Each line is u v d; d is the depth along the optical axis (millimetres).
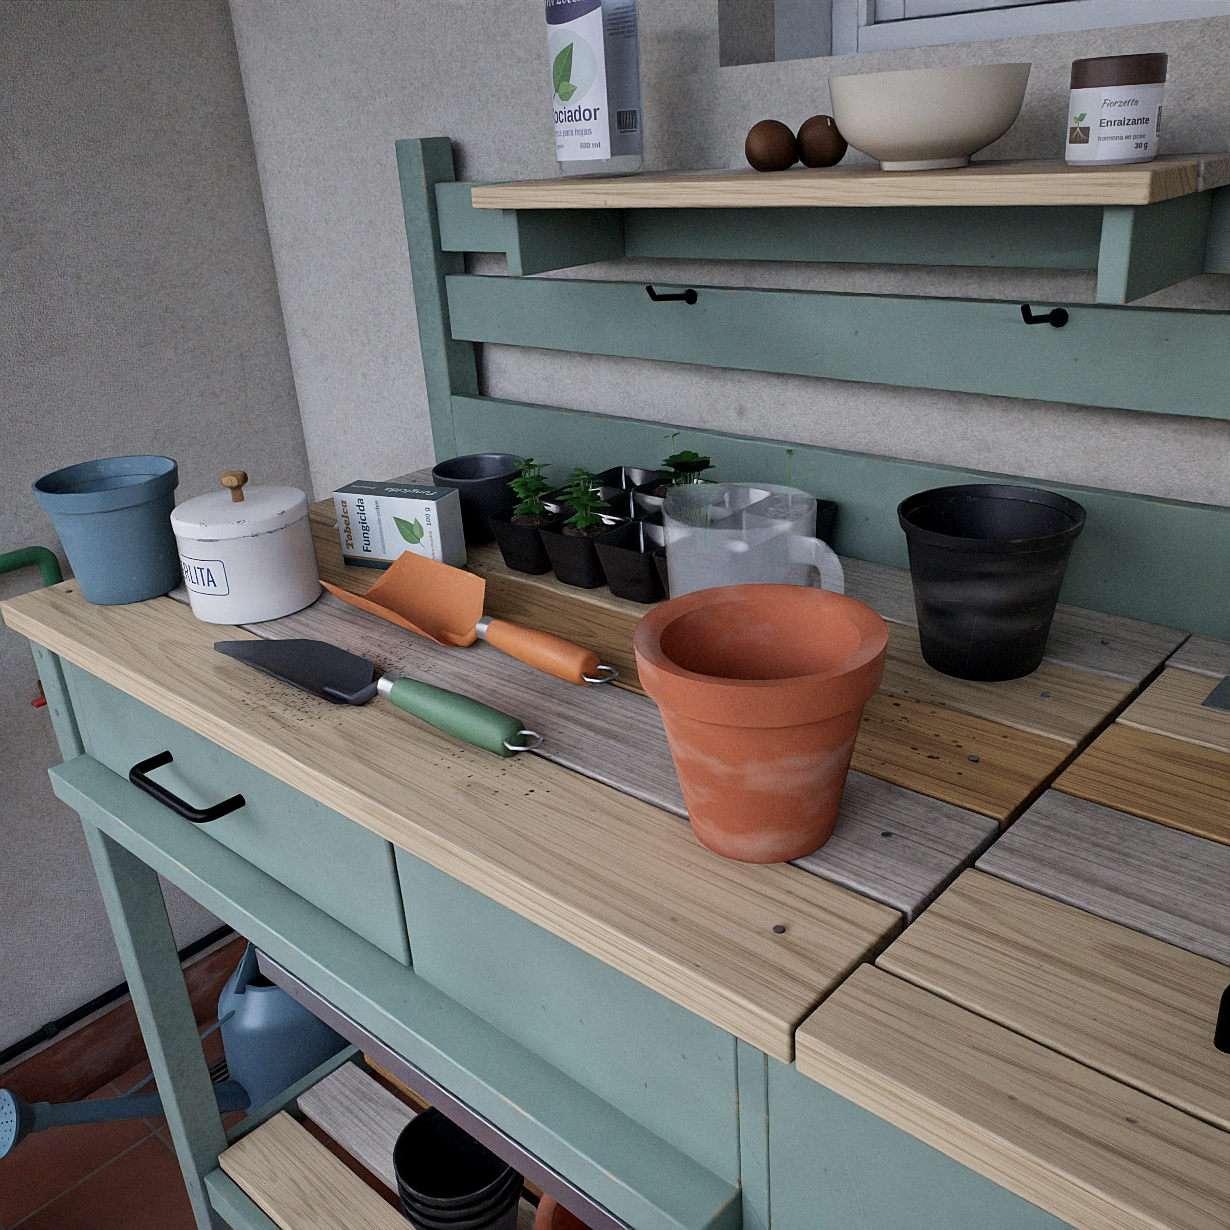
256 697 832
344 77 1355
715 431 1085
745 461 1058
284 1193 1252
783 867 604
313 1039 1533
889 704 760
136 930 1170
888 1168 516
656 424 1125
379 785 707
